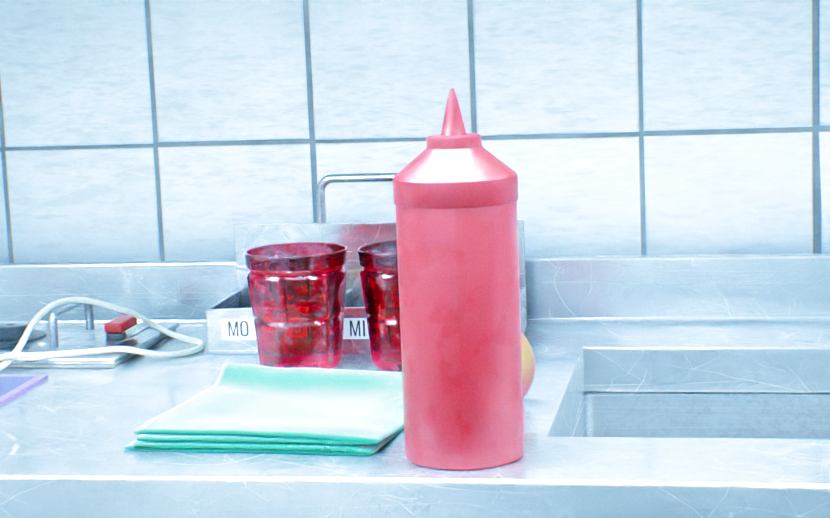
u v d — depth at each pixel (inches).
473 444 43.68
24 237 67.18
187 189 65.78
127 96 65.66
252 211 65.48
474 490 43.00
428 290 43.32
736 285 61.39
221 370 53.12
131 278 65.21
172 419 48.48
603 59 62.39
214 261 64.67
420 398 43.95
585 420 58.62
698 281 61.59
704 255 61.57
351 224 61.91
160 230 66.28
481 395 43.55
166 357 59.00
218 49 64.80
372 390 51.12
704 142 62.24
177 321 65.13
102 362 57.74
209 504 44.26
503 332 43.67
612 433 58.73
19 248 67.29
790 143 61.74
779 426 57.73
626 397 58.46
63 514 44.98
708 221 62.63
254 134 65.05
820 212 61.96
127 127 65.84
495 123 63.41
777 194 62.08
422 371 43.78
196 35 64.86
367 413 48.78
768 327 60.47
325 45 64.06
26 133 66.54
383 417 48.37
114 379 56.14
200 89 65.14
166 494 44.42
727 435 58.07
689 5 61.62
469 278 43.08
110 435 48.83
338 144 64.55
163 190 65.95
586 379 58.61
